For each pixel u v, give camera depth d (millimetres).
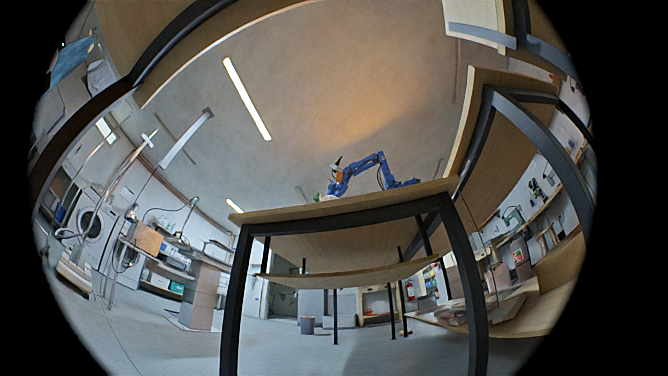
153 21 121
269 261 4081
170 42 146
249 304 3323
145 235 912
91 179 1153
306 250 753
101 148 1387
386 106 1825
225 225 4442
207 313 1202
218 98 1754
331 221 474
